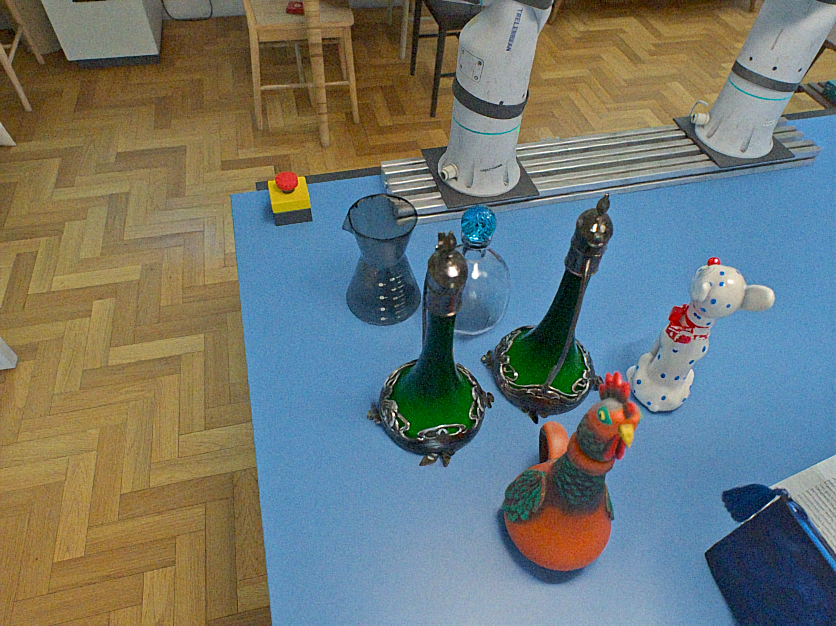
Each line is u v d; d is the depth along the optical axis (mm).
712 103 2822
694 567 688
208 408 1616
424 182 1079
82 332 1766
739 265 1029
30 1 2659
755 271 1021
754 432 811
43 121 2477
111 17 2580
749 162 1158
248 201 1083
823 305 975
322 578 662
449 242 554
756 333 928
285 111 2609
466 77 914
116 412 1596
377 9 3346
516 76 897
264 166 2341
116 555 1355
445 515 715
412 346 882
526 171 1115
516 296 958
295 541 687
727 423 818
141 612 1280
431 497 729
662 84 2922
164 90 2679
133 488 1460
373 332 896
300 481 736
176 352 1734
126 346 1740
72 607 1280
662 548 701
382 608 645
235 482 1481
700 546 704
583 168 1144
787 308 967
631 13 3466
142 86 2694
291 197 1013
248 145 2429
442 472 752
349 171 1161
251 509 1438
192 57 2890
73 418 1578
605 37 3240
